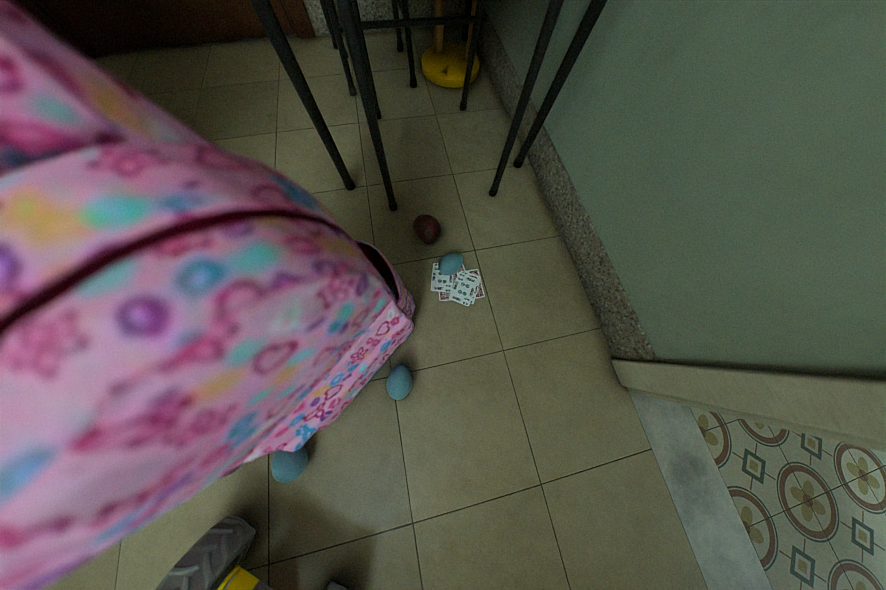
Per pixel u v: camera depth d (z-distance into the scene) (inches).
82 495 3.20
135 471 3.75
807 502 16.75
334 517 15.20
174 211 3.92
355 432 16.86
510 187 24.95
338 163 20.23
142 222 3.65
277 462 14.24
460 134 27.16
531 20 21.50
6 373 2.74
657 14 11.93
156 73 28.31
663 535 15.74
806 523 16.31
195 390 3.77
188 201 4.15
